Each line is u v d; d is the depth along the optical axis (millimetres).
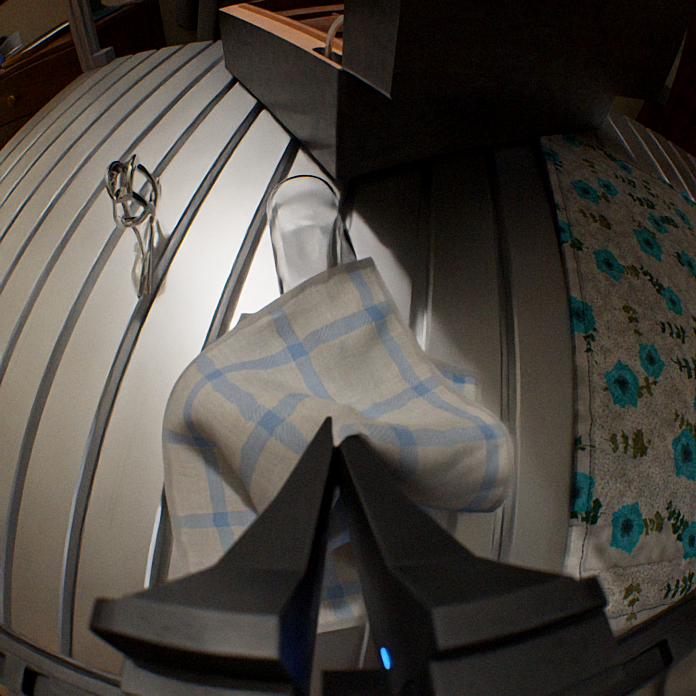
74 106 323
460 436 124
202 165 250
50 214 230
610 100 278
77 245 214
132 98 314
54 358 180
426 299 213
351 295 164
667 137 655
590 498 156
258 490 123
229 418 126
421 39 121
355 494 83
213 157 254
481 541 151
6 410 160
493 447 130
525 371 189
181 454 159
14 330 184
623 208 258
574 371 189
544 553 148
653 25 135
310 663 68
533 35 134
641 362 191
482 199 245
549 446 172
